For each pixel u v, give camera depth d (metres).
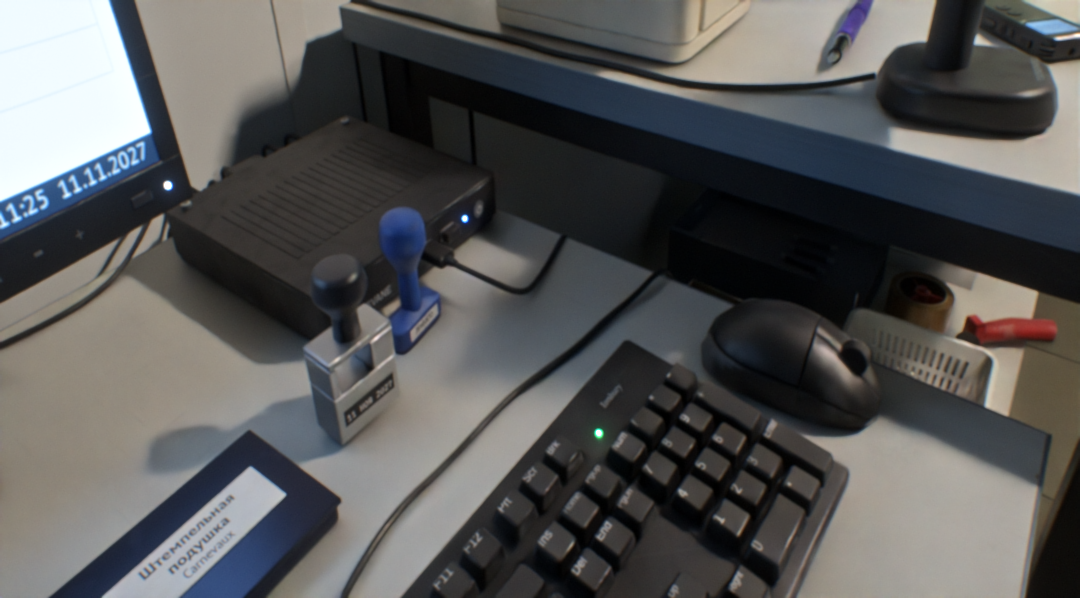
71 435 0.433
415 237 0.447
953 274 1.404
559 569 0.322
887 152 0.425
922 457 0.394
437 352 0.472
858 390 0.404
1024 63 0.451
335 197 0.552
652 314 0.493
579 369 0.454
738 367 0.424
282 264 0.487
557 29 0.581
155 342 0.494
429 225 0.524
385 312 0.507
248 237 0.514
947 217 0.447
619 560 0.324
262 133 0.686
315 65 0.716
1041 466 0.388
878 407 0.411
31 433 0.436
